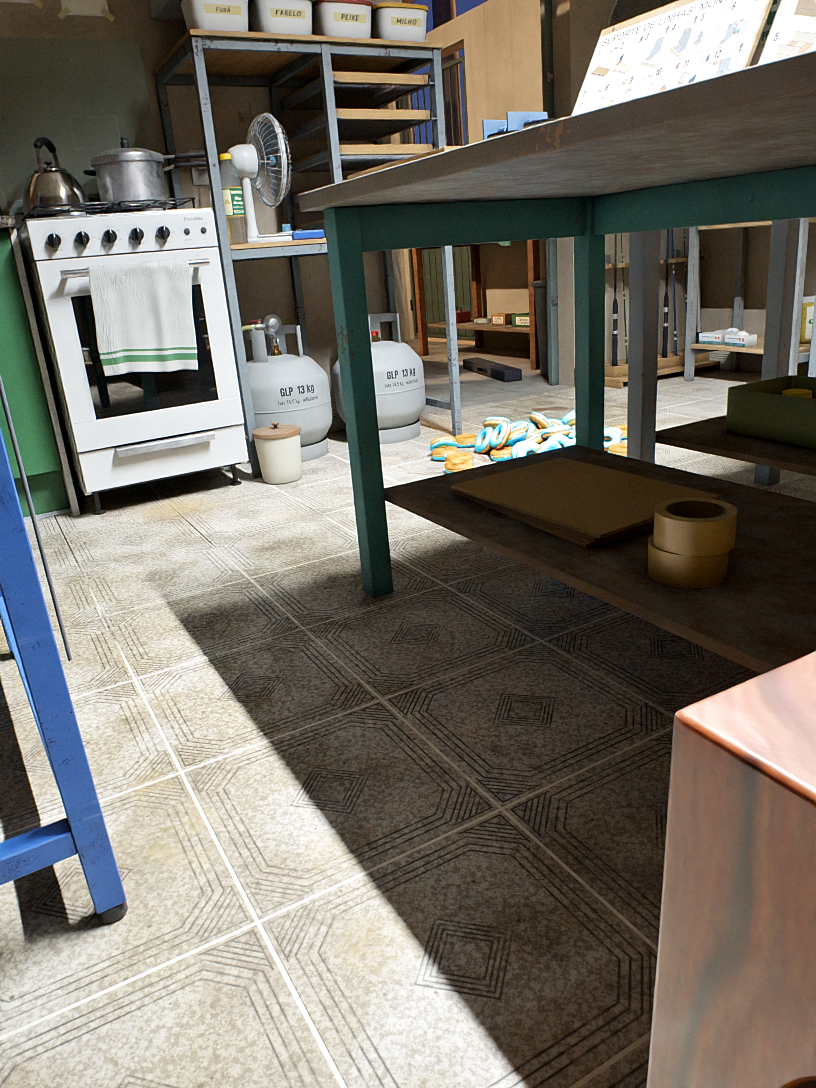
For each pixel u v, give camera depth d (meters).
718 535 1.029
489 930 0.817
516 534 1.313
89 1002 0.766
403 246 1.484
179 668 1.425
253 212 2.641
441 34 5.482
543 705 1.216
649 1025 0.699
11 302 2.186
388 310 3.282
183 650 1.493
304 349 3.126
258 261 2.982
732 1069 0.402
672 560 1.056
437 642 1.443
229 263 2.450
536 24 4.667
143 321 2.210
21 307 2.202
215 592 1.753
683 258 3.892
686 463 2.447
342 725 1.208
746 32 1.260
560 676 1.294
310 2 2.381
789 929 0.344
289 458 2.564
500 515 1.414
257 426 2.780
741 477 2.263
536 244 4.345
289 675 1.369
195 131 2.745
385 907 0.858
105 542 2.156
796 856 0.331
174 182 2.719
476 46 5.191
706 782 0.372
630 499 1.353
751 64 3.401
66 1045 0.722
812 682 0.396
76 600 1.773
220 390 2.436
